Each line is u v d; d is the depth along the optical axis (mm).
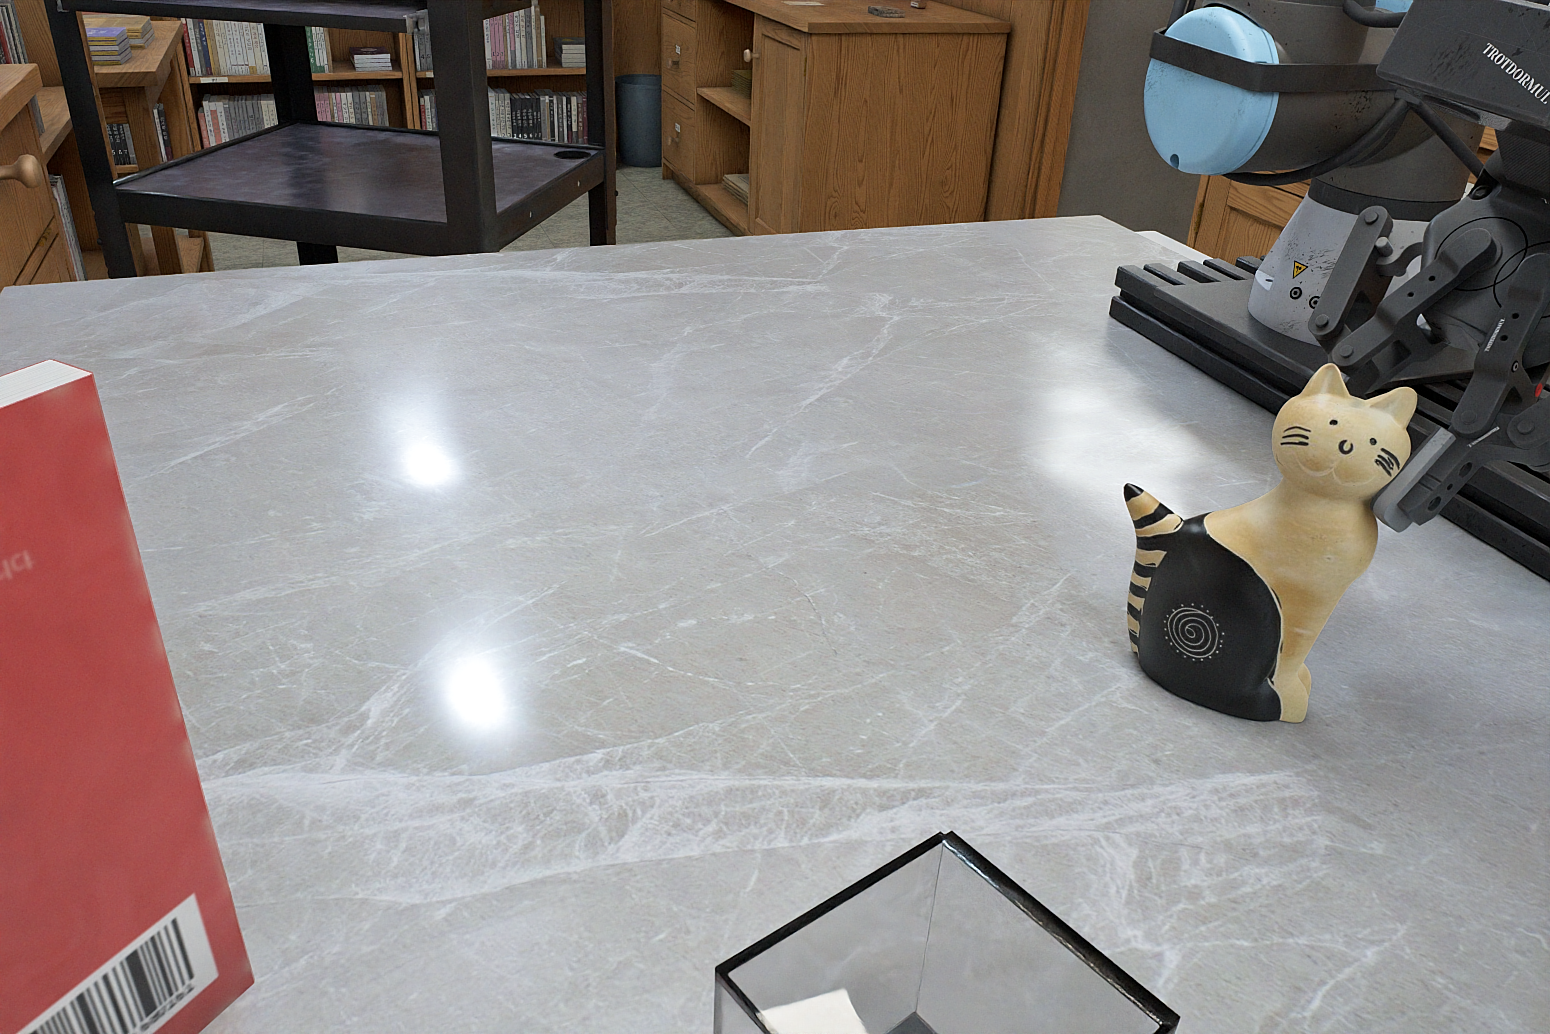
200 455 650
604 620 529
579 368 778
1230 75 622
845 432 710
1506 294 423
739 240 1044
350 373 756
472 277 928
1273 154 650
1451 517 642
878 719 477
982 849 417
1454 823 437
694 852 410
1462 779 459
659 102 4708
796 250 1025
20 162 1201
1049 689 499
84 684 274
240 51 4130
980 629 535
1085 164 3492
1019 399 764
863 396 758
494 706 474
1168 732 477
